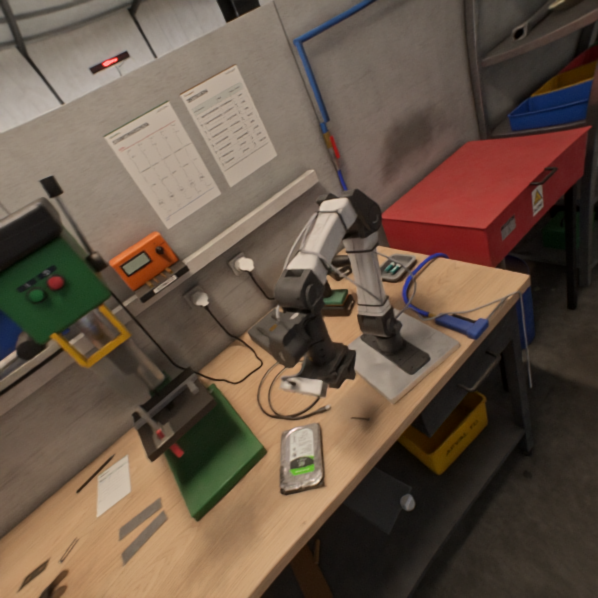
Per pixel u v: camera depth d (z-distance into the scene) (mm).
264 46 1134
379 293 807
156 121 1023
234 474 851
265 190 1257
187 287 1190
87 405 1112
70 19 14506
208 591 704
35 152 895
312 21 1199
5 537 1077
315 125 1302
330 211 699
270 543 721
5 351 953
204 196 1147
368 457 771
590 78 1754
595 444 1373
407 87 1490
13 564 990
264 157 1225
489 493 1377
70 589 852
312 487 764
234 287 1284
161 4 16852
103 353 705
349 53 1304
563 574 1187
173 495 916
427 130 1614
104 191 997
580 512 1260
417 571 1134
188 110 1062
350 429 841
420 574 1127
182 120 1060
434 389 842
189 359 1259
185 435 1021
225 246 1184
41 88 15306
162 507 902
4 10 11822
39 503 1109
